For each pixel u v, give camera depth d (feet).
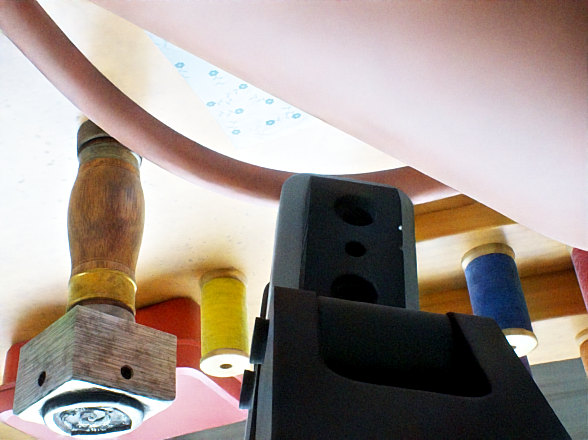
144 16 0.616
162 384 0.940
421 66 0.593
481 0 0.561
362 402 0.219
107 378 0.893
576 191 0.671
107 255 1.007
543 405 0.235
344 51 0.591
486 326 0.287
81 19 0.983
